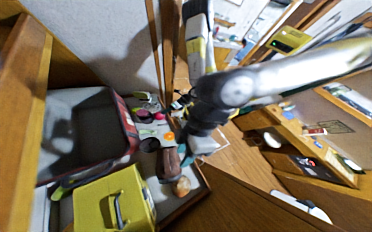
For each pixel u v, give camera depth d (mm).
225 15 1829
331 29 761
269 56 472
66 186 227
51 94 346
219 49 2073
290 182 1233
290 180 1223
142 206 292
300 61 104
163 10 288
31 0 203
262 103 1577
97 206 268
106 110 509
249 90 105
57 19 238
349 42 115
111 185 301
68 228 268
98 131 441
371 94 789
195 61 303
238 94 104
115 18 272
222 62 2557
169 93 782
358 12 674
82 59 339
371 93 788
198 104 155
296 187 1192
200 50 283
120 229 239
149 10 280
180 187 365
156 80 585
